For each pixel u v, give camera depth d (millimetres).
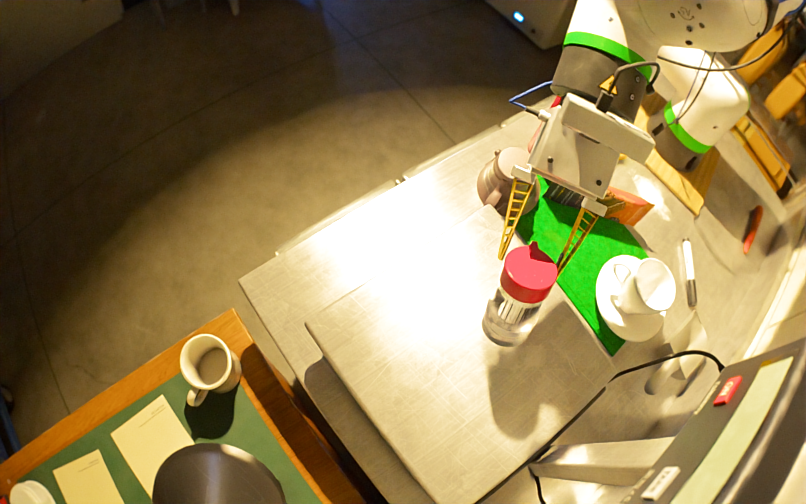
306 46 2015
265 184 1710
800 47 1287
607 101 354
